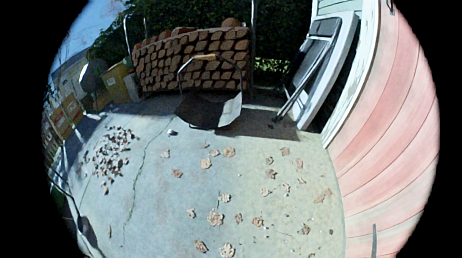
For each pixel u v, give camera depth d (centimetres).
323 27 42.5
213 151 64.5
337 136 54.7
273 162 60.1
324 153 63.0
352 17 19.4
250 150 65.8
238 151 65.3
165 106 100.4
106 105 122.3
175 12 82.2
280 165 58.7
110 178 42.4
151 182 48.0
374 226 12.8
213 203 44.6
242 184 51.6
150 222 33.1
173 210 39.9
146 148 63.7
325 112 70.2
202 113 82.3
